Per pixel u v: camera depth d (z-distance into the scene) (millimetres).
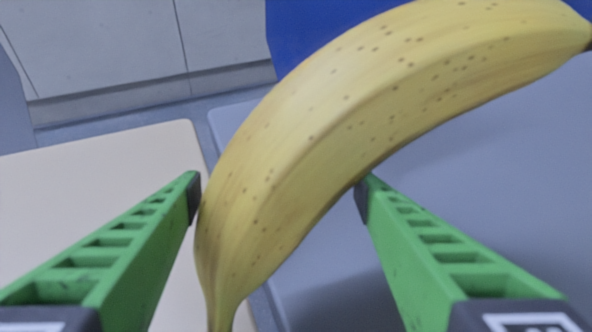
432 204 212
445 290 69
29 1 1107
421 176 228
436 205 212
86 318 62
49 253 188
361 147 118
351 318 165
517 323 61
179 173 228
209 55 1411
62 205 210
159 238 96
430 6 115
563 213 208
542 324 61
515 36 110
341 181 123
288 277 179
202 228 127
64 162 234
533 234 198
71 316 61
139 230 92
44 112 1394
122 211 207
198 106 1529
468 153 243
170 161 236
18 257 186
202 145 1358
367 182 130
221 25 1355
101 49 1263
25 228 198
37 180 223
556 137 255
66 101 1397
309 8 642
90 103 1434
